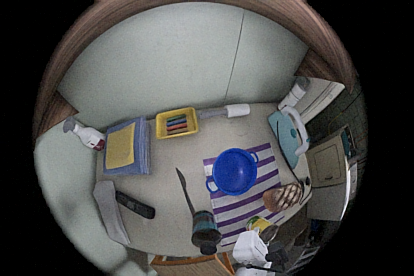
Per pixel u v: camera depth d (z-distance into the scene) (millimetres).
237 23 121
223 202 274
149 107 352
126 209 243
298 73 232
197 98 372
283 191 201
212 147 354
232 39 168
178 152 347
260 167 317
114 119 341
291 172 296
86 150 274
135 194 276
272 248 58
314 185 675
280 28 96
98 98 210
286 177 290
